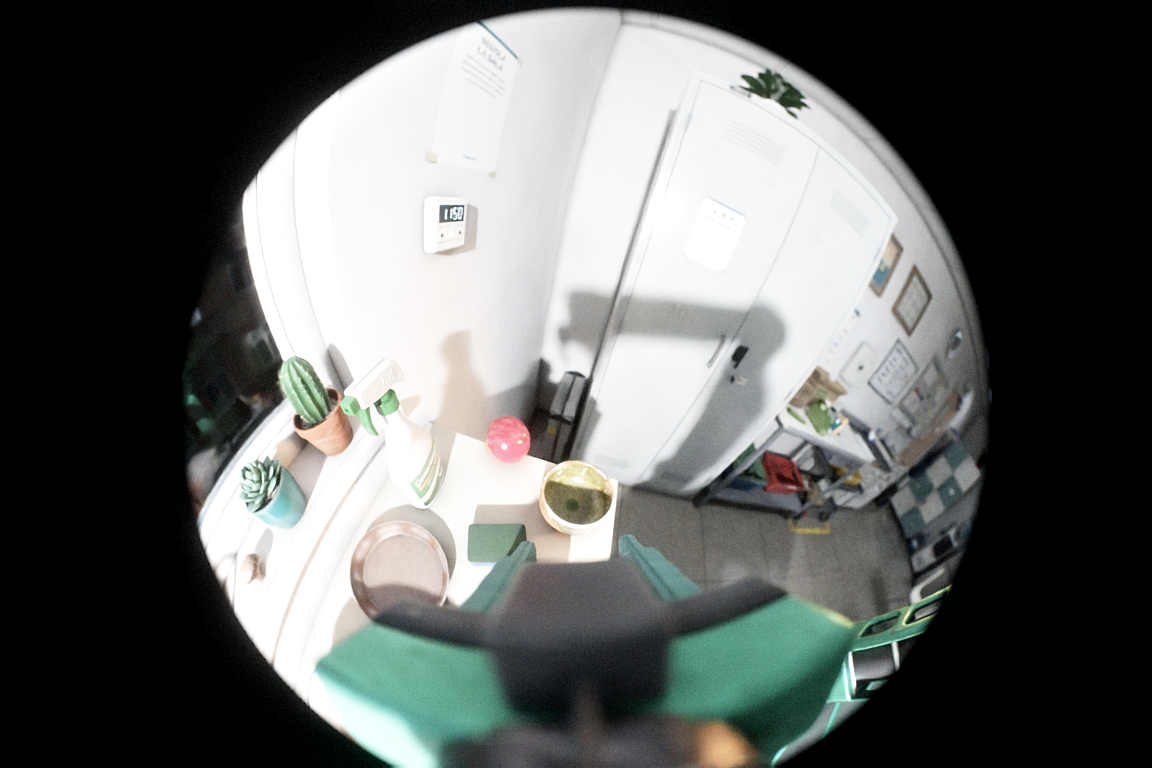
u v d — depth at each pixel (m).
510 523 0.383
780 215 0.448
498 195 0.409
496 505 0.400
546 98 0.301
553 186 0.661
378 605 0.209
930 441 1.141
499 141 0.292
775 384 0.850
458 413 0.632
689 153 0.404
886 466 1.059
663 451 1.241
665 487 1.473
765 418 0.977
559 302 1.285
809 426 0.935
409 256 0.270
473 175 0.299
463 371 0.595
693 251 0.609
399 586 0.245
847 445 0.946
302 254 0.139
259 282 0.095
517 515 0.397
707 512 1.497
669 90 0.428
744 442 1.103
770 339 0.734
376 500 0.328
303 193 0.084
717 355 0.792
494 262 0.544
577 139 0.614
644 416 1.099
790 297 0.611
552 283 1.206
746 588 0.055
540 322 1.248
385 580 0.241
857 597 0.953
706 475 1.331
